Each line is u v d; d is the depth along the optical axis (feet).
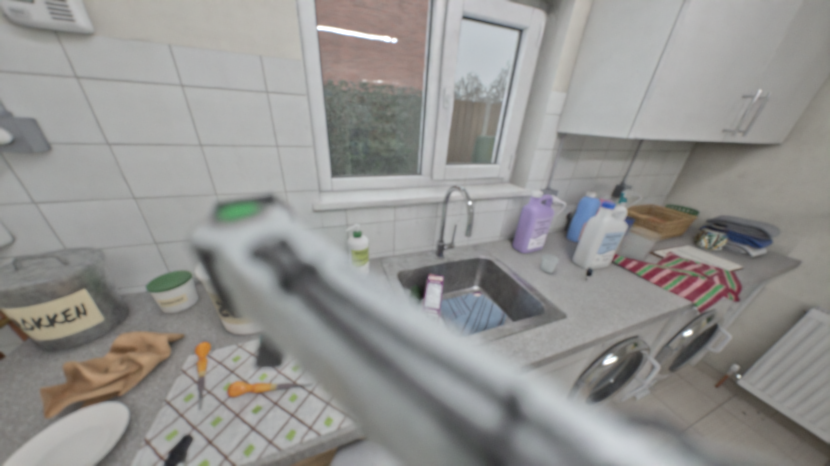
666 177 5.323
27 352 1.935
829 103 3.766
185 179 2.389
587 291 3.042
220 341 2.119
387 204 3.192
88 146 2.062
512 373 0.254
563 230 4.854
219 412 1.629
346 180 3.338
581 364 2.910
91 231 2.309
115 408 1.557
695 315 3.872
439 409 0.199
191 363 1.924
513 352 2.180
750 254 4.077
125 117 2.064
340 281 0.337
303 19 2.487
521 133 3.975
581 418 0.224
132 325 2.219
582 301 2.864
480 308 3.093
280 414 1.638
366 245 2.902
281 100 2.385
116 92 1.985
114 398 1.673
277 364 0.692
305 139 2.600
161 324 2.247
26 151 1.842
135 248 2.490
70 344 1.970
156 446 1.451
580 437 0.195
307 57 2.628
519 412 0.205
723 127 3.352
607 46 2.946
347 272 0.352
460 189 2.767
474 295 3.356
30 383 1.730
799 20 2.936
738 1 2.472
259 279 0.320
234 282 0.366
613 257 3.677
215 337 2.153
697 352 4.510
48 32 1.748
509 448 0.177
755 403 4.740
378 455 1.709
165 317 2.322
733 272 3.621
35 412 1.575
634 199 5.258
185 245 2.636
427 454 0.207
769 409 4.590
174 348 2.036
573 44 3.207
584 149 4.099
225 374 1.860
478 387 0.230
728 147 4.743
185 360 1.946
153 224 2.455
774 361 4.309
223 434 1.521
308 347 0.282
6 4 1.570
